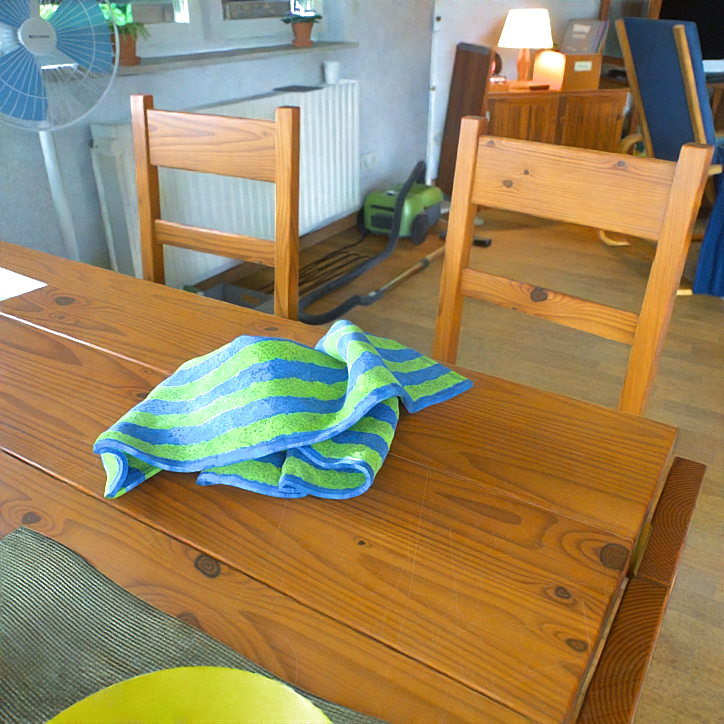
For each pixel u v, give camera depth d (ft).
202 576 1.508
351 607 1.432
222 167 4.359
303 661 1.317
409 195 10.745
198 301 2.838
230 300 8.616
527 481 1.797
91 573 1.502
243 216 8.794
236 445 1.815
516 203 3.633
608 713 1.328
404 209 10.555
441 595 1.460
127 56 7.094
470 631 1.378
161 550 1.578
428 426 2.024
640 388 3.428
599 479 1.804
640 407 3.456
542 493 1.755
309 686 1.270
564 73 11.656
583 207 3.406
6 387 2.226
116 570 1.524
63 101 6.768
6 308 2.778
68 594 1.450
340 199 10.582
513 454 1.902
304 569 1.526
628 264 10.151
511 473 1.827
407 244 10.960
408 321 8.419
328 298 9.049
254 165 4.238
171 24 8.017
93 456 1.896
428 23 12.398
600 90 11.898
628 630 1.500
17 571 1.507
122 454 1.736
